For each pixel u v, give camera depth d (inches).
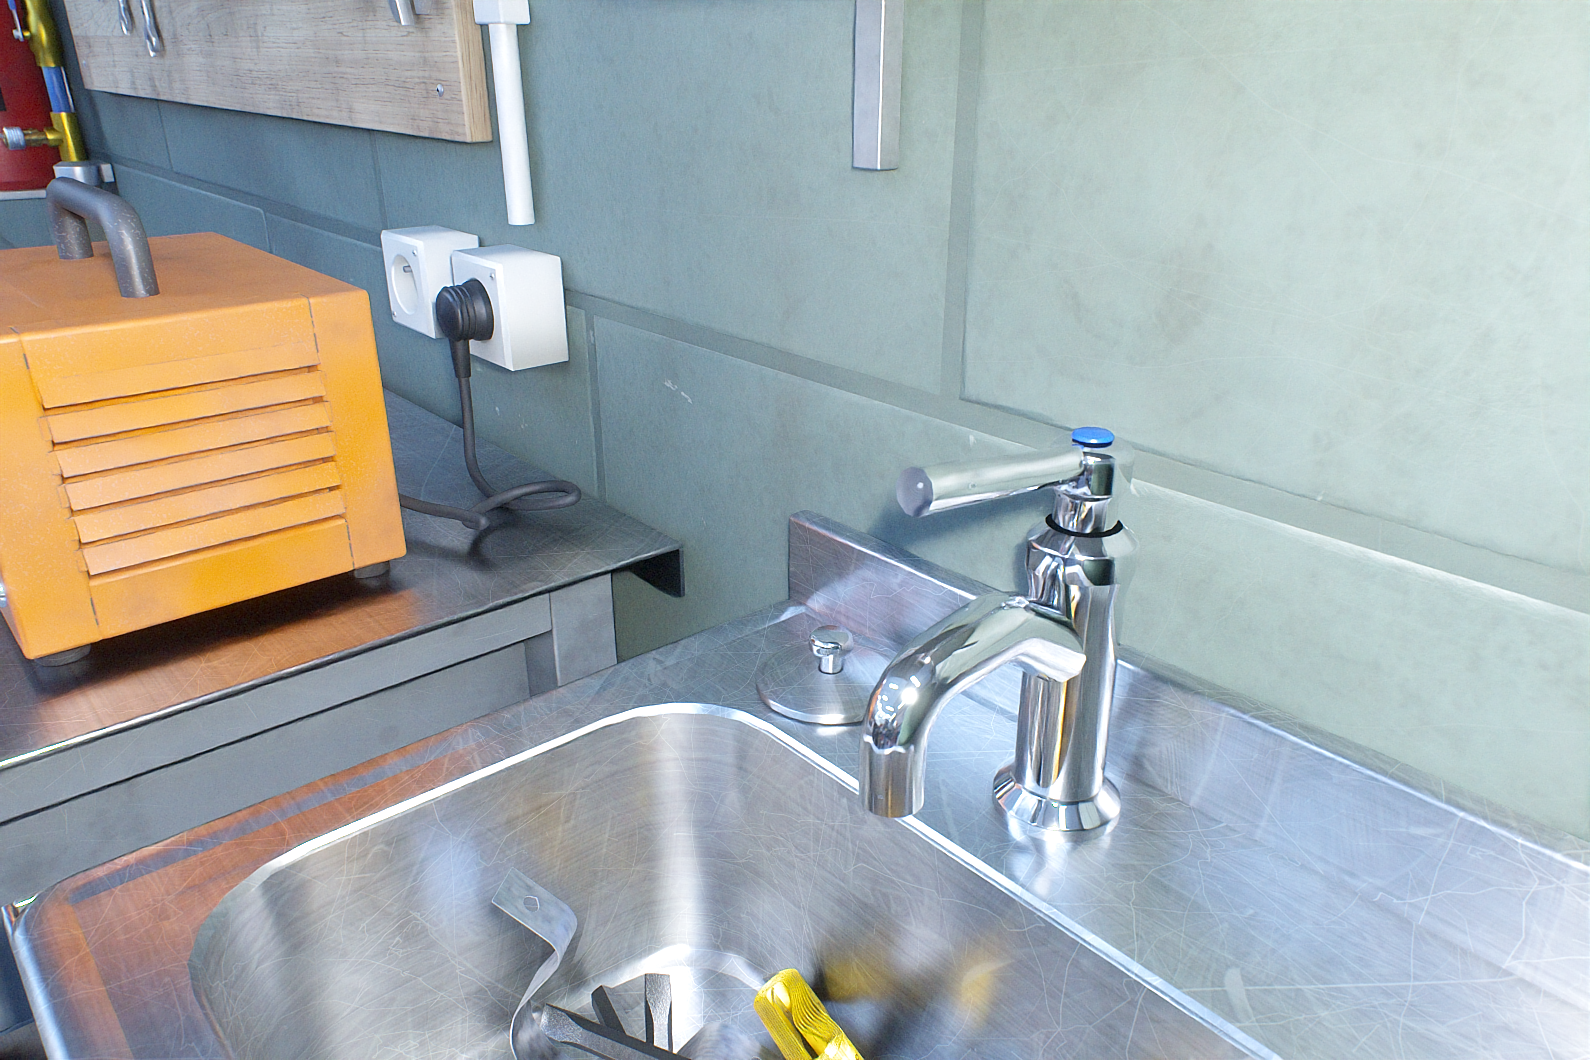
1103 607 15.19
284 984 16.20
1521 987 13.86
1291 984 13.87
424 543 25.32
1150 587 17.30
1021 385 18.18
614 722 19.35
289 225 42.40
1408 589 14.38
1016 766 16.80
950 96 17.84
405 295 31.95
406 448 31.28
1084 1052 14.94
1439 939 14.55
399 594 22.98
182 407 19.96
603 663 26.42
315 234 40.60
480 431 34.34
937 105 18.07
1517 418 12.96
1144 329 16.25
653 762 19.85
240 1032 15.16
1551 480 12.87
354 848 16.72
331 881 16.59
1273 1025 13.30
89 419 19.13
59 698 19.38
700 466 25.75
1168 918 14.89
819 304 21.36
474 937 18.37
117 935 14.68
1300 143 13.99
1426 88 12.82
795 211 21.20
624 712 19.48
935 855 16.46
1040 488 14.19
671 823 20.23
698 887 20.56
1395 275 13.54
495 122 28.79
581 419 29.44
